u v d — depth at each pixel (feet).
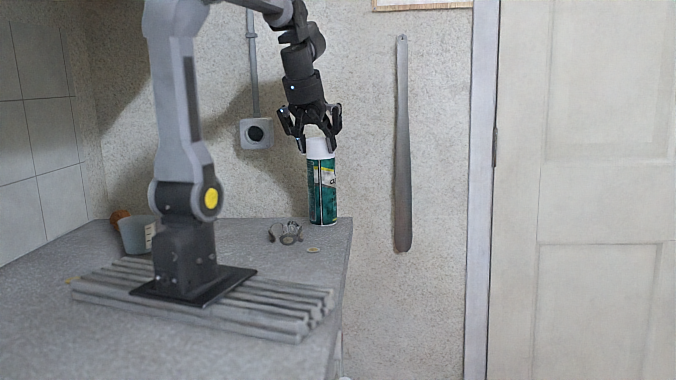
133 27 3.789
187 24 2.026
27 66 3.183
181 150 2.102
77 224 3.684
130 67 3.860
